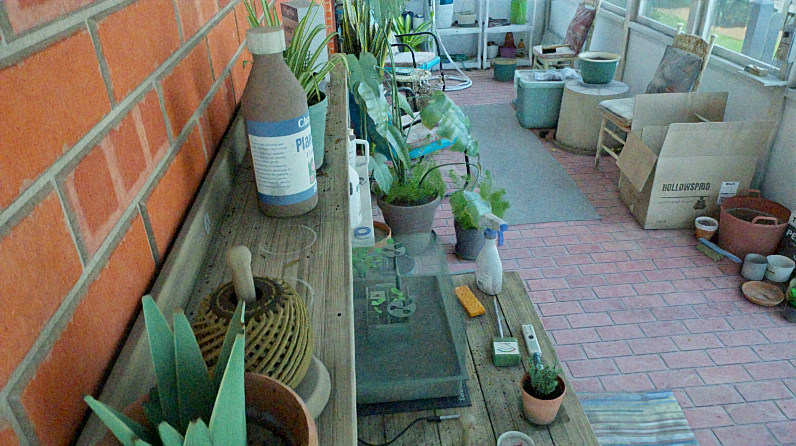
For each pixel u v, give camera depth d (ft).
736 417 7.538
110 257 1.314
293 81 1.958
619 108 12.992
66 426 1.078
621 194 12.933
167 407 0.841
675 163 11.056
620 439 7.271
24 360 0.982
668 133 10.611
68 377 1.098
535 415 3.850
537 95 16.414
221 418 0.732
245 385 0.979
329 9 17.937
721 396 7.854
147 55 1.642
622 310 9.538
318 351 1.488
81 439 1.079
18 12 1.018
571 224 12.041
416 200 10.943
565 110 15.293
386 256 4.596
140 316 1.397
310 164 2.090
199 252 1.826
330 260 1.862
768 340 8.800
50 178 1.105
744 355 8.525
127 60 1.494
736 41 12.476
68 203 1.154
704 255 10.883
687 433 7.305
